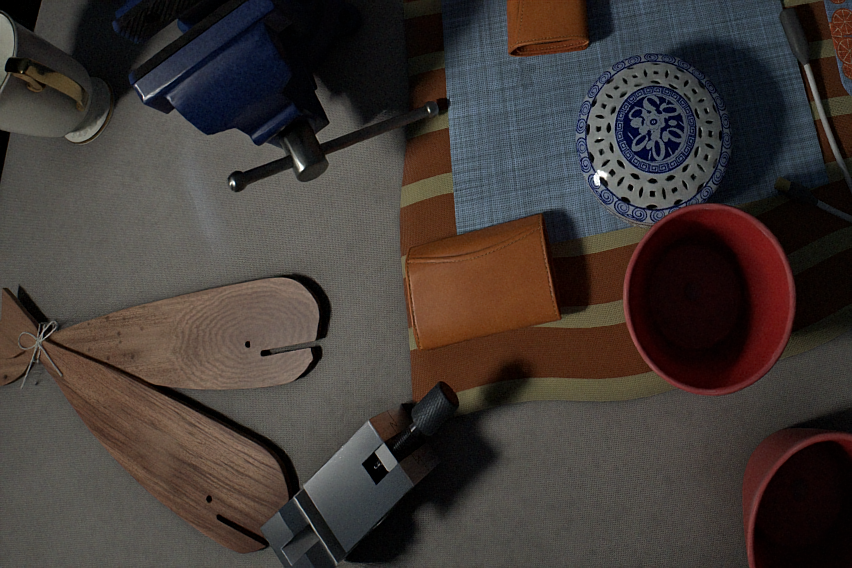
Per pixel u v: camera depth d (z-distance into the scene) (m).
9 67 0.361
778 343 0.342
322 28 0.493
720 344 0.415
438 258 0.419
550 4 0.486
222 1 0.403
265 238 0.453
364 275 0.445
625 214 0.409
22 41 0.388
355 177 0.470
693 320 0.425
